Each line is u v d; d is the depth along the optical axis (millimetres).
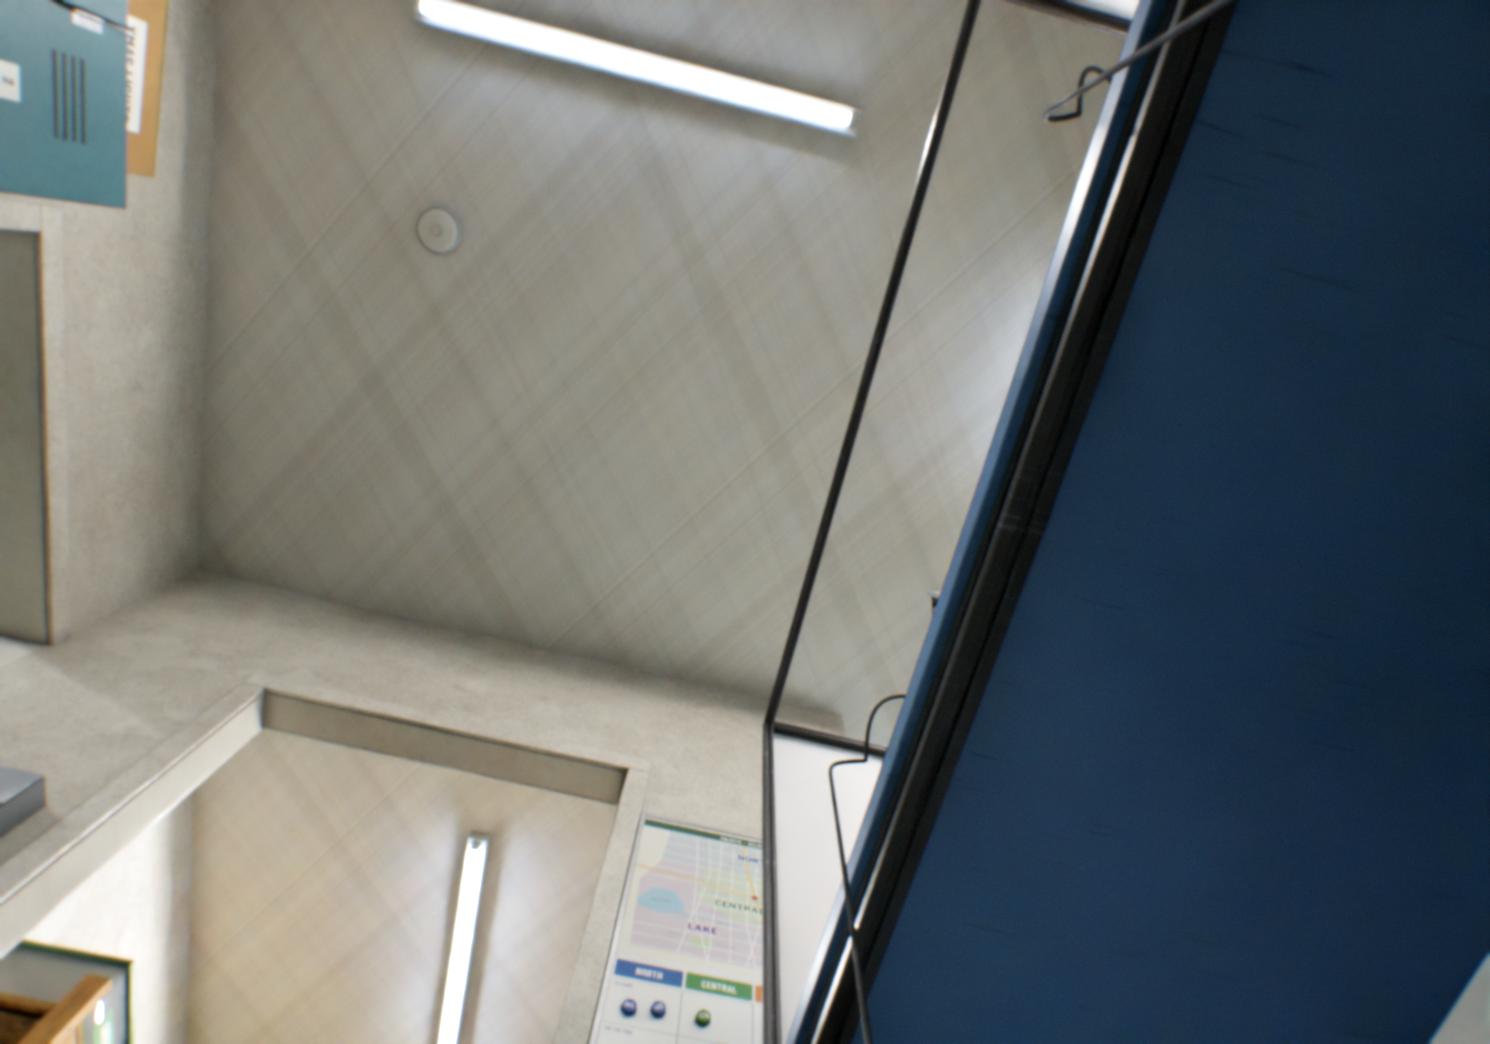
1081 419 611
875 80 2215
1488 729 729
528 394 2480
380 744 2169
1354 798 752
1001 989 823
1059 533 675
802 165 2282
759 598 2679
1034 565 684
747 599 2680
